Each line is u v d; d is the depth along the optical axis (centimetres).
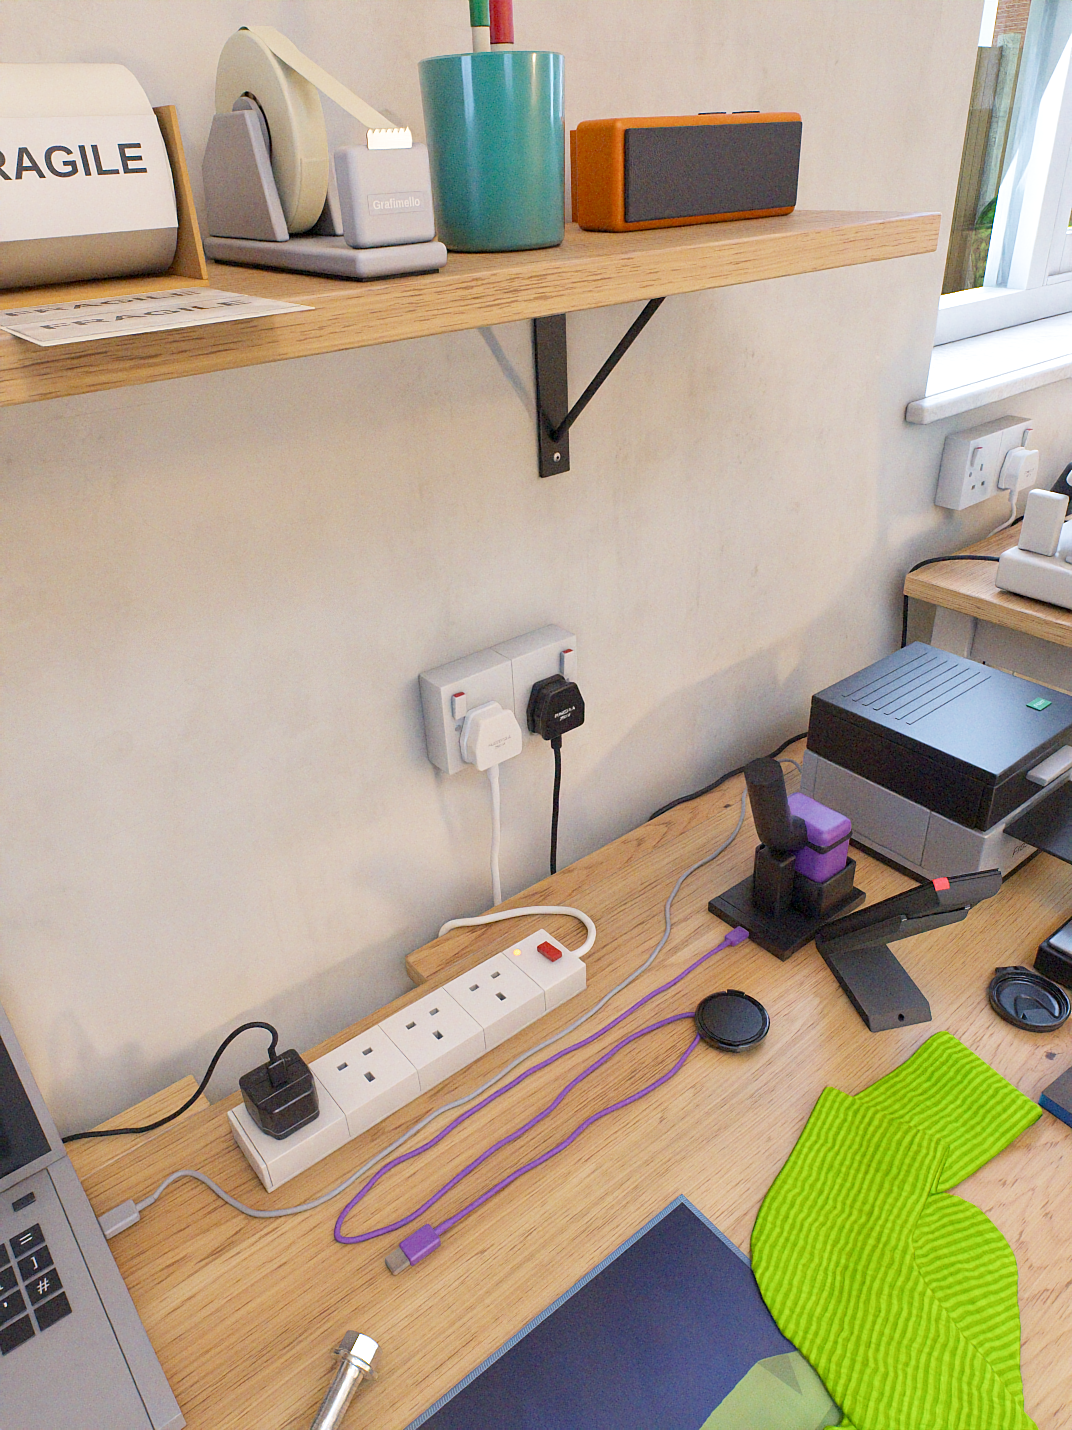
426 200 46.7
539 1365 58.9
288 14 58.3
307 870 83.2
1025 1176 68.4
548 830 101.1
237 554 68.8
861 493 114.0
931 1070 75.3
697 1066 77.7
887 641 130.4
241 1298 63.4
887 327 105.5
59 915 70.5
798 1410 56.3
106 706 67.0
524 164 54.1
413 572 78.7
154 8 54.1
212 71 56.9
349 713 79.9
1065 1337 59.3
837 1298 61.2
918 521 124.1
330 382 68.4
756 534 104.5
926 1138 68.8
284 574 71.7
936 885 67.5
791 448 102.9
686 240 58.3
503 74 51.6
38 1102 69.0
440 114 53.5
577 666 94.7
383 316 45.6
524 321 76.5
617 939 90.4
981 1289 61.5
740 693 113.6
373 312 45.2
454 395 75.1
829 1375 57.2
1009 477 125.1
